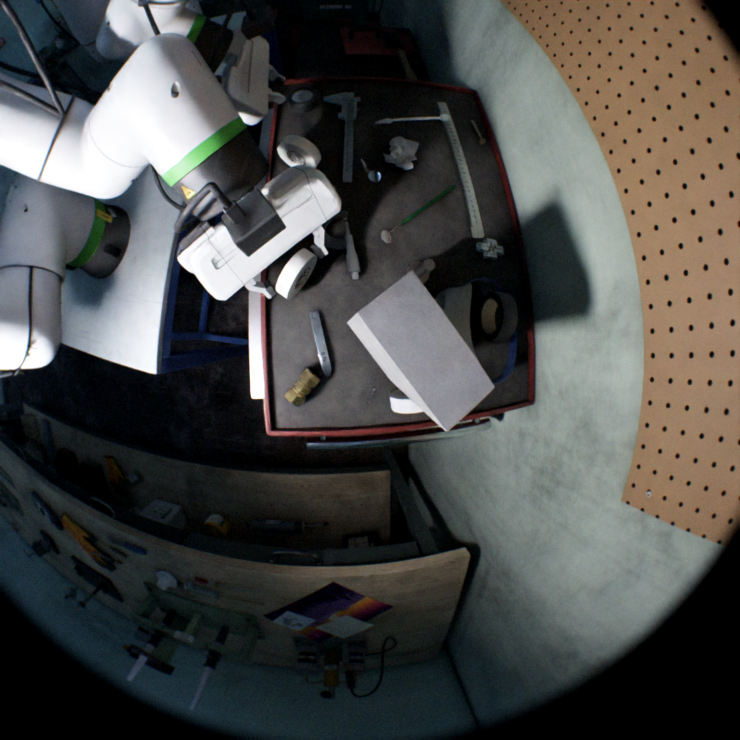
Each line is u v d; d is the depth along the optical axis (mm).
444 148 451
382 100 466
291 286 343
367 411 378
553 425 319
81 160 168
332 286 405
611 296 229
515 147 397
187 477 967
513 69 331
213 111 187
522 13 222
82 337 376
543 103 291
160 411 1239
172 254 415
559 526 230
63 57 735
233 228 202
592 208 249
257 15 223
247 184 234
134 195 424
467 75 495
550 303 354
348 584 382
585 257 274
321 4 743
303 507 971
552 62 219
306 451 1243
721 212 57
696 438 66
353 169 437
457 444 685
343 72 670
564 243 315
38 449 831
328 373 379
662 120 96
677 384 109
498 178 446
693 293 100
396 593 376
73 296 387
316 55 684
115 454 953
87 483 840
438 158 447
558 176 305
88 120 154
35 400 1081
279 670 253
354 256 395
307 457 1238
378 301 182
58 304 240
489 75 410
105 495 858
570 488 241
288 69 1024
